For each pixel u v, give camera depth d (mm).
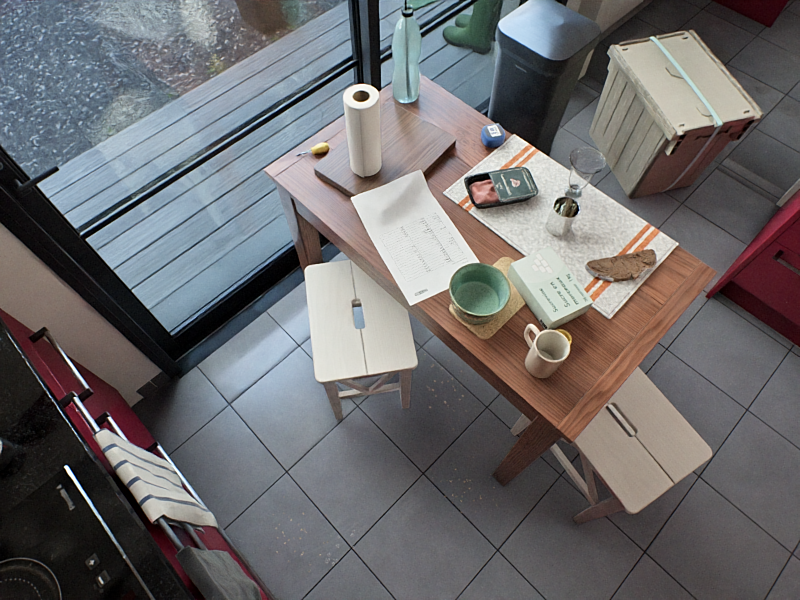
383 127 1507
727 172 2438
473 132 1528
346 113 1254
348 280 1658
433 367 1995
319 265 1686
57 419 986
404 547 1701
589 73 2770
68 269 1326
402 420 1899
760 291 1917
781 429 1870
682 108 2026
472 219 1380
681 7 3031
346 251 1454
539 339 1135
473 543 1705
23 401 1003
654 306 1253
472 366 1305
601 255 1318
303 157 1490
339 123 1551
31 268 1261
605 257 1315
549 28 1870
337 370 1515
